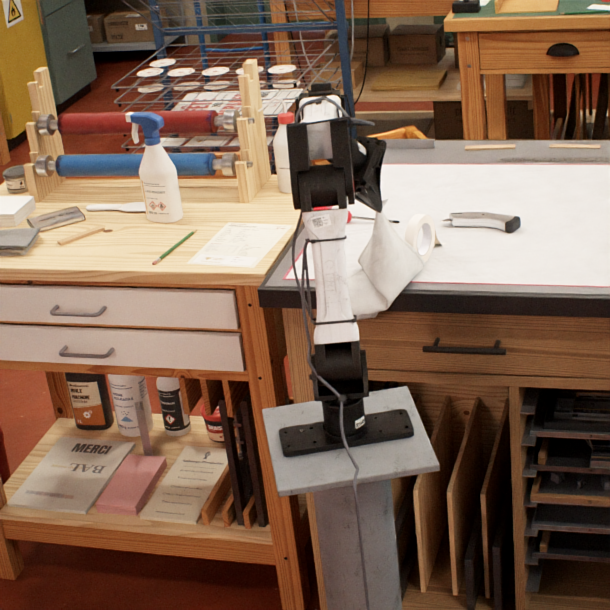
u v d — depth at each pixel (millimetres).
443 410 2829
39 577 3084
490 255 2341
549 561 2728
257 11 7675
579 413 2408
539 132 4716
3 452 3271
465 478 2707
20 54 6118
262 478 2811
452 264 2323
